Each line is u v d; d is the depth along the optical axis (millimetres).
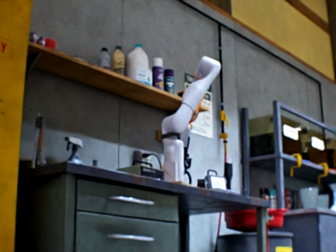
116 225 2163
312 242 3516
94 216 2085
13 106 1987
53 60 2645
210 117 3823
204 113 3777
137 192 2287
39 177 2122
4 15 2021
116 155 3072
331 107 5514
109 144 3046
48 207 2119
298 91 4977
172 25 3684
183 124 2612
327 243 3567
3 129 1936
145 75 3115
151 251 2286
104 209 2130
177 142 2585
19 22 2071
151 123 3344
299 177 4609
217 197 2666
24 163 2432
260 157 3914
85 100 2967
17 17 2068
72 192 2018
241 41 4346
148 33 3476
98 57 2944
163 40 3580
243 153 4023
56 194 2101
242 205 2922
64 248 1945
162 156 3367
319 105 5287
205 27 3986
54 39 2872
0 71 1968
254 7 4951
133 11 3402
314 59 5781
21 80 2034
